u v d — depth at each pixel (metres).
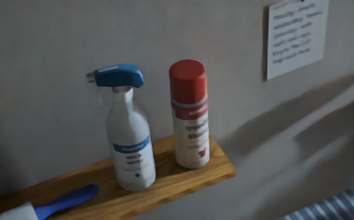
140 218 1.279
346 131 1.421
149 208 1.028
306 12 1.104
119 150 0.971
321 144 1.409
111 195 1.042
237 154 1.288
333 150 1.449
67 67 0.947
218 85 1.126
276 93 1.217
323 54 1.205
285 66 1.173
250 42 1.092
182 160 1.072
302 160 1.416
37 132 1.004
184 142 1.034
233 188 1.363
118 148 0.969
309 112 1.308
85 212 1.016
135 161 0.987
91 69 0.970
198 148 1.045
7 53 0.883
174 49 1.022
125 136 0.946
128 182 1.025
